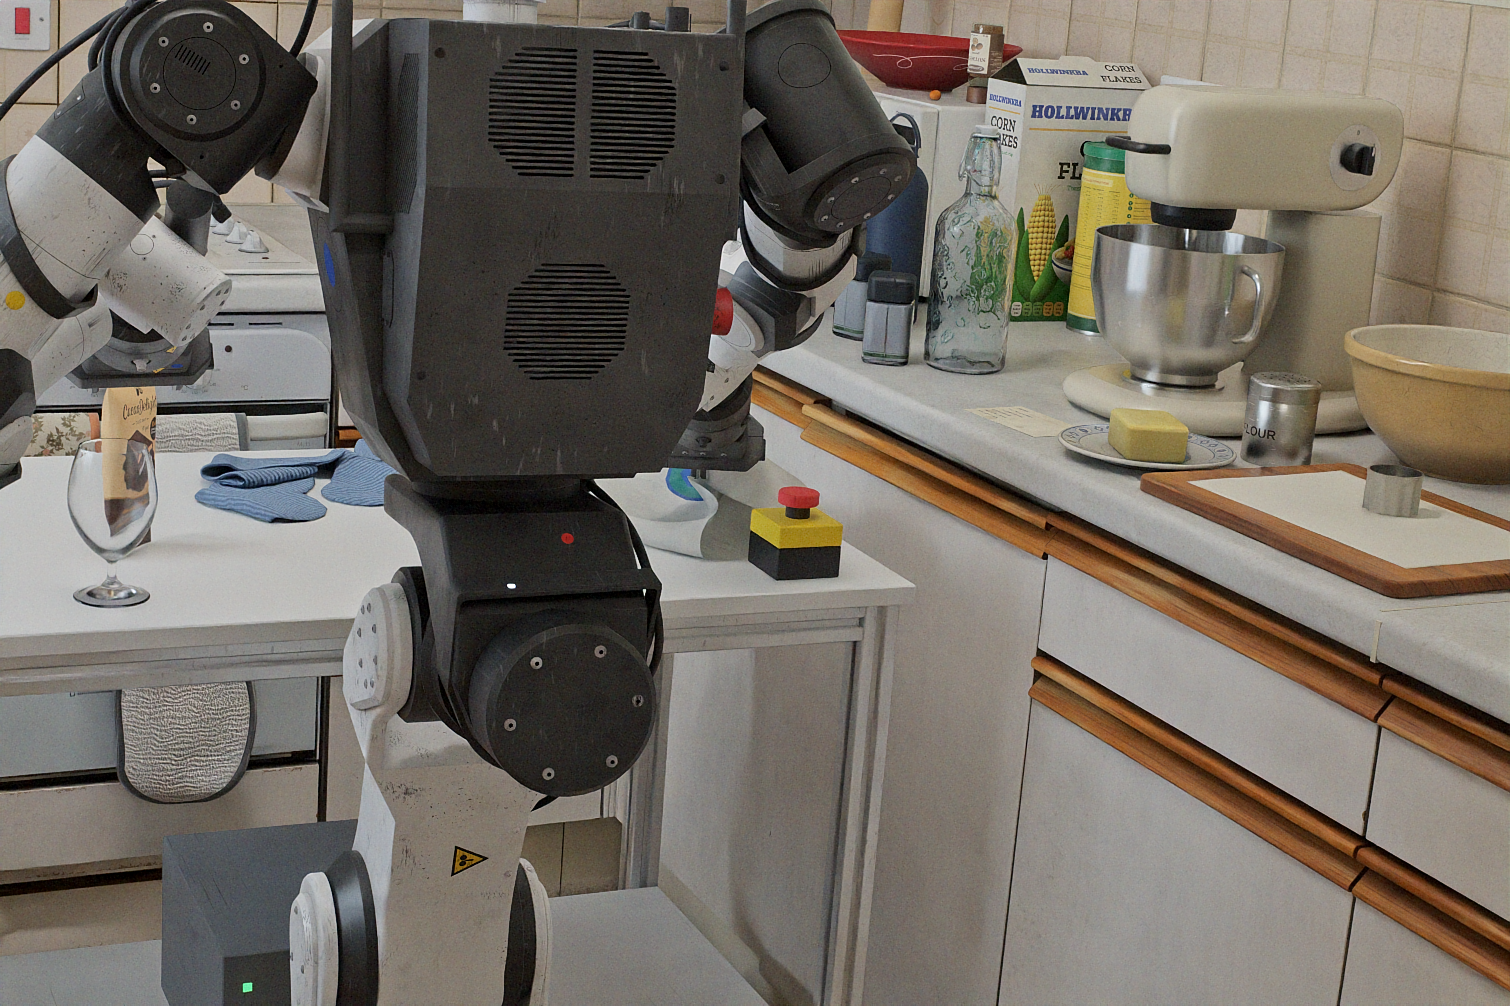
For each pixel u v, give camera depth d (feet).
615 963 8.951
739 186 5.581
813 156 5.462
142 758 9.820
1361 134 8.268
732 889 9.995
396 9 11.744
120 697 9.712
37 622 6.616
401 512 5.530
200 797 9.987
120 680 6.685
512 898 6.247
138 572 7.137
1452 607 6.318
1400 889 6.303
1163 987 7.243
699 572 7.594
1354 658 6.390
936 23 11.794
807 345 9.223
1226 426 8.096
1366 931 6.391
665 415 5.158
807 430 9.081
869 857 7.883
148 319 5.804
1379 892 6.342
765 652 9.616
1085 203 9.848
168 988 8.342
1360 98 8.341
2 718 9.736
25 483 8.006
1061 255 10.110
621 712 5.029
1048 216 10.033
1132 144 8.031
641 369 5.093
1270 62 9.487
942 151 10.138
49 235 4.968
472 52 4.750
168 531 7.583
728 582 7.511
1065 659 7.653
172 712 9.807
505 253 4.879
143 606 6.826
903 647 8.543
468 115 4.768
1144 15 10.233
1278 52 9.440
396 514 5.581
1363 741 6.371
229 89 4.903
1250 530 6.854
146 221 5.131
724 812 10.034
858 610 7.618
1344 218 8.369
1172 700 7.141
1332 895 6.512
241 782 10.271
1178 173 8.037
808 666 9.169
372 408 5.206
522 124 4.810
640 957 9.018
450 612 5.078
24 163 5.002
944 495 8.261
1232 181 8.086
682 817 10.427
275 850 8.286
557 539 5.227
